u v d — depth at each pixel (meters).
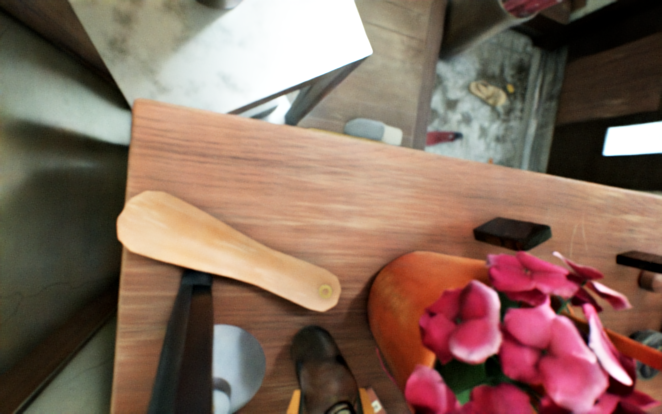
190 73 0.344
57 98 0.481
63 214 0.530
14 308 0.433
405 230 0.276
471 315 0.145
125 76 0.325
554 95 1.577
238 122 0.221
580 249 0.355
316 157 0.242
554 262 0.344
